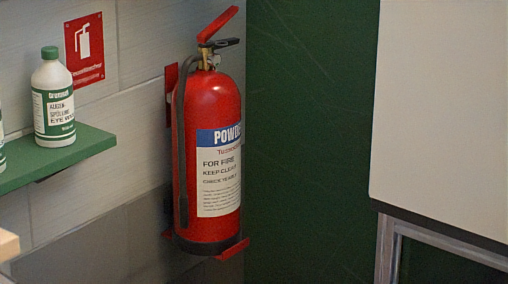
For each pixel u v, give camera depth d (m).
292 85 2.339
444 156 1.663
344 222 2.369
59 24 1.920
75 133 1.895
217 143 2.132
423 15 1.608
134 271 2.279
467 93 1.601
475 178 1.639
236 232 2.254
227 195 2.192
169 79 2.203
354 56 2.209
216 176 2.160
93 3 1.975
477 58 1.571
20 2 1.834
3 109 1.866
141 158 2.202
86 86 2.017
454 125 1.633
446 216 1.696
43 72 1.822
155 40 2.142
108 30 2.026
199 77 2.124
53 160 1.820
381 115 1.717
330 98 2.284
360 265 2.379
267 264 2.564
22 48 1.865
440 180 1.682
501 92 1.563
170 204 2.289
